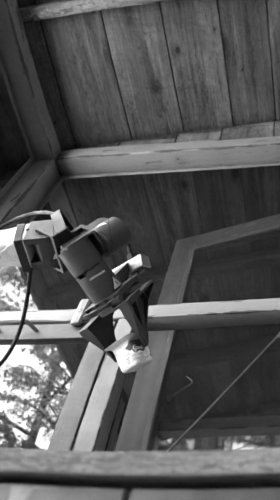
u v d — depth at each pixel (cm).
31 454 36.4
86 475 35.1
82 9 154.8
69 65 172.1
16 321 103.2
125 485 35.7
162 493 34.4
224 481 35.1
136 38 171.6
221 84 186.6
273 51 183.3
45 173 167.4
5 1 142.4
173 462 35.6
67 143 188.1
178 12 169.4
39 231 80.7
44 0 158.0
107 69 175.6
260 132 189.6
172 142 187.3
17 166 189.1
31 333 105.0
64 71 172.9
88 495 34.4
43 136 169.3
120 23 167.7
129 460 35.8
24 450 36.7
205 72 182.9
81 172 177.8
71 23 164.3
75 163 175.6
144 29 170.4
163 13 168.6
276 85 190.8
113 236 83.6
